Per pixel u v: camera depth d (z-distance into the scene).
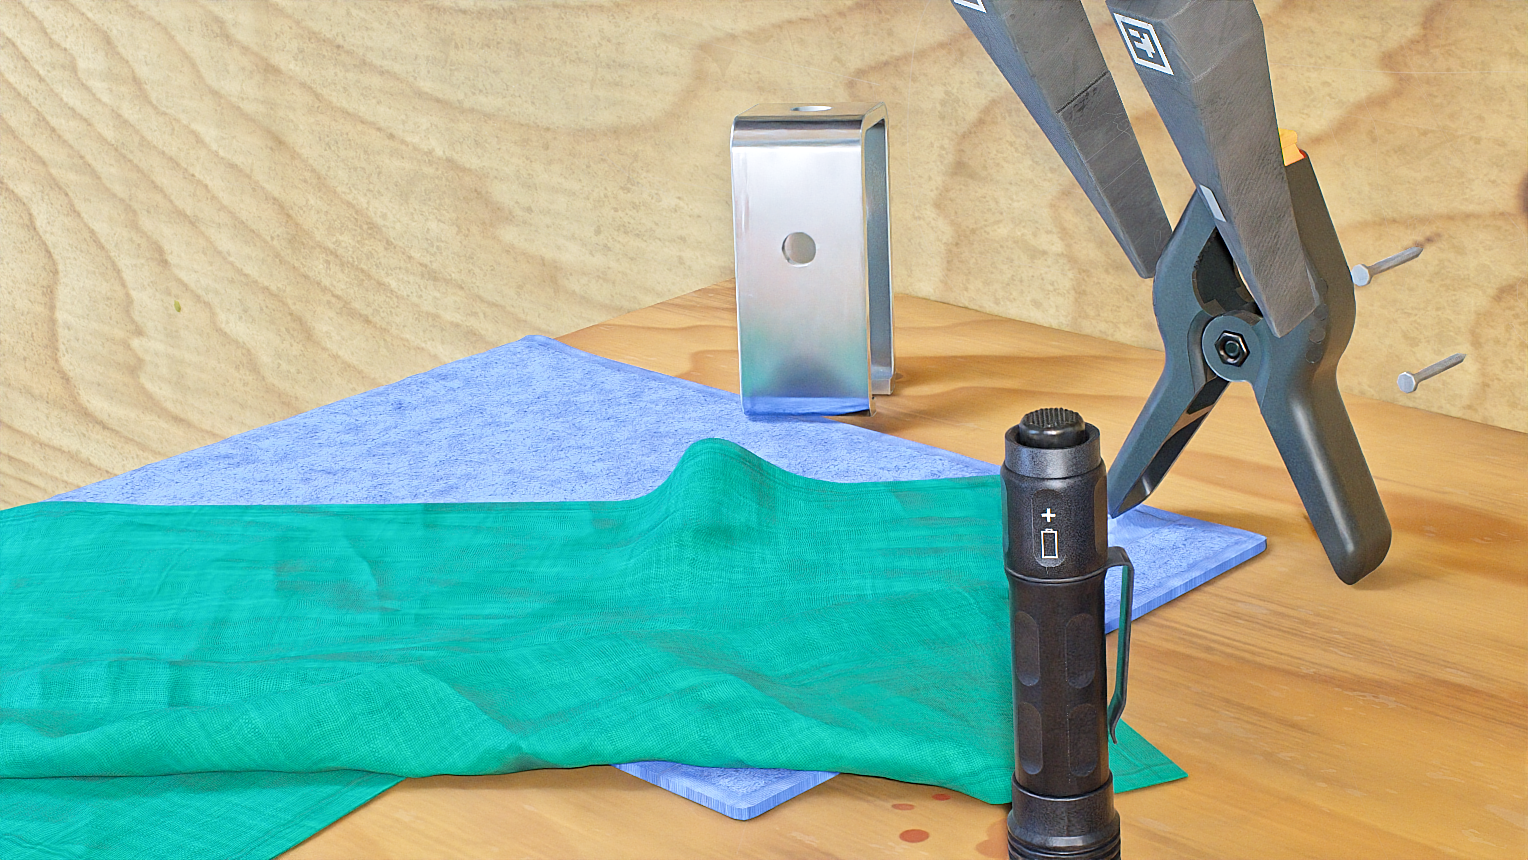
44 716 0.849
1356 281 0.973
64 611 0.960
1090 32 0.893
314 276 1.601
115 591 0.973
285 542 0.998
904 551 0.954
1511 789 0.776
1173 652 0.875
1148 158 1.138
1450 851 0.745
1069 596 0.668
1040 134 1.176
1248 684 0.850
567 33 1.379
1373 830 0.759
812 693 0.831
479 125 1.451
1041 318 1.205
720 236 1.340
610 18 1.353
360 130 1.528
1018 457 0.660
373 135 1.521
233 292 1.669
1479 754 0.797
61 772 0.822
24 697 0.879
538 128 1.416
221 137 1.630
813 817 0.786
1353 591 0.911
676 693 0.818
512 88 1.422
